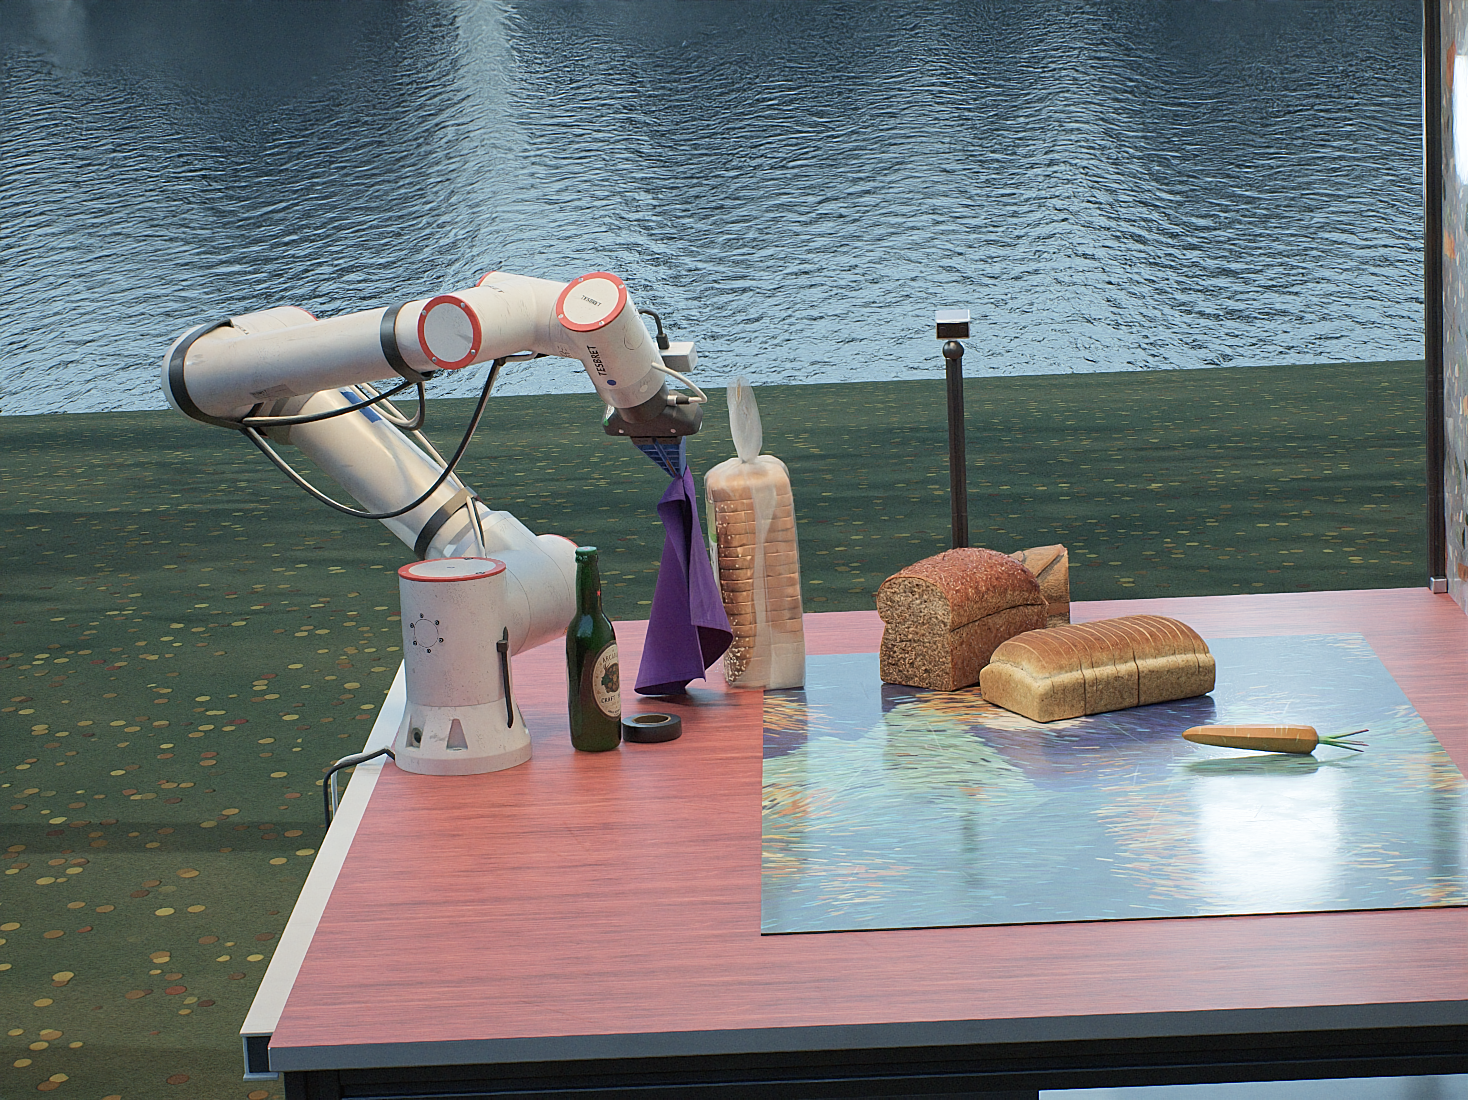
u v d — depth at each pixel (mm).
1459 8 4345
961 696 4167
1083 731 3985
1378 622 4449
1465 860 3442
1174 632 4102
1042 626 4308
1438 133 4501
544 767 3948
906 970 3202
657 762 3947
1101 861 3494
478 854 3626
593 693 3979
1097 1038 3068
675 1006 3134
